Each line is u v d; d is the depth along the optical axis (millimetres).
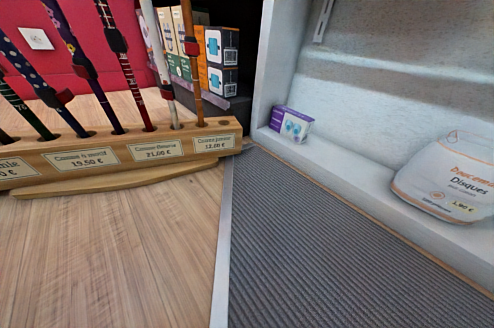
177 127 460
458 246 311
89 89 960
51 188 388
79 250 306
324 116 585
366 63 438
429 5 328
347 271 309
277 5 403
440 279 310
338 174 454
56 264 286
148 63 1090
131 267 291
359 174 461
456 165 294
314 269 307
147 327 234
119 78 1024
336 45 473
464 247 308
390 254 341
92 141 377
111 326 232
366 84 456
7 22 688
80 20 810
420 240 357
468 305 281
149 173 452
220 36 465
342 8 430
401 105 419
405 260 333
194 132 448
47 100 304
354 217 408
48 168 376
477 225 351
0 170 345
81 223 347
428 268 324
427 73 365
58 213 361
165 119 777
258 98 561
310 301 269
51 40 785
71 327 229
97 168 417
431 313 268
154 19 304
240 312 252
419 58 365
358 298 277
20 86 792
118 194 413
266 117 642
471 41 309
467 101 339
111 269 286
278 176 509
